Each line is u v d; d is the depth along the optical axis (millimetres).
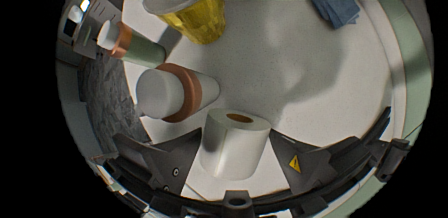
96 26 916
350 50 167
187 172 55
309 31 169
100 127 679
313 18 175
